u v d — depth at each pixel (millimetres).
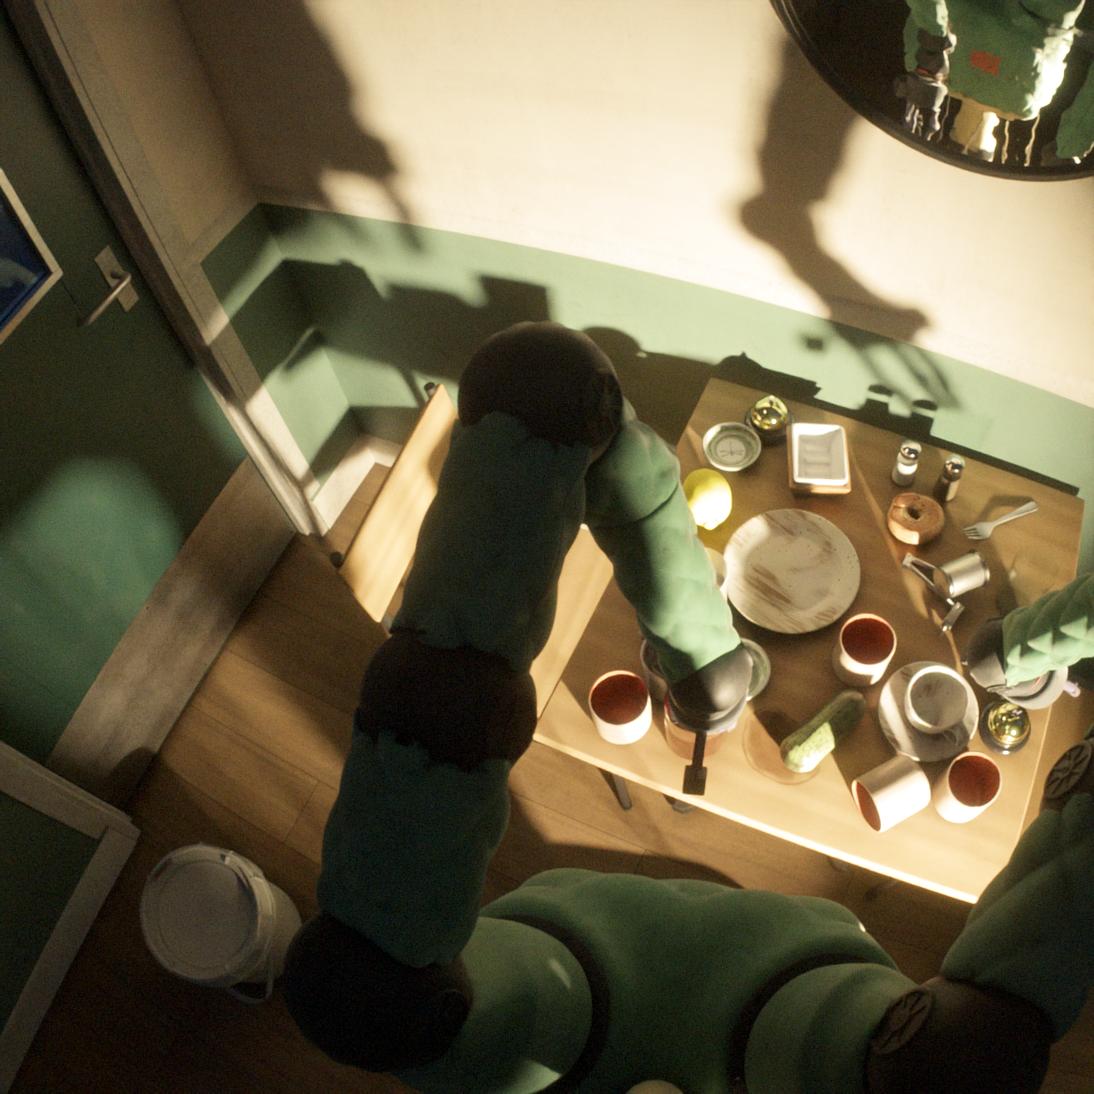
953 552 1262
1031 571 1224
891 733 1112
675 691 763
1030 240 992
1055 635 705
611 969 593
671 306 1446
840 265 1202
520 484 485
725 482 1316
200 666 2125
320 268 1807
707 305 1405
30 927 1602
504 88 1201
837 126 1009
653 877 1762
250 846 1895
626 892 663
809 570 1273
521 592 485
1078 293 1012
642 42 1034
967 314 1152
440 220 1510
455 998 459
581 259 1449
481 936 564
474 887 464
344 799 467
